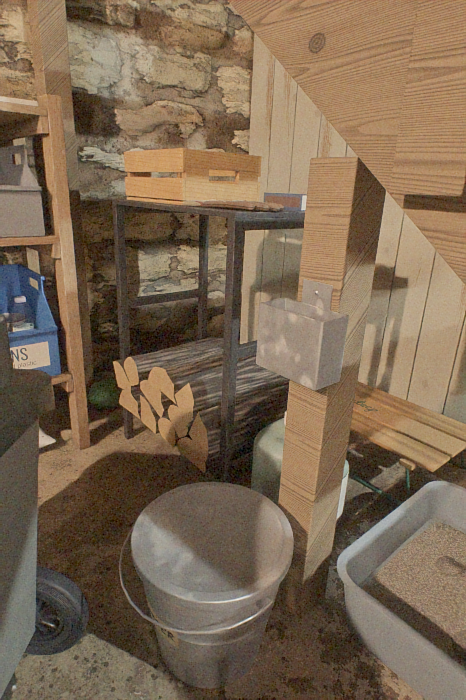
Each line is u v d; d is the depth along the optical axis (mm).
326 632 904
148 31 1663
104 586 986
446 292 1496
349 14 581
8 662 667
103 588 981
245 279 2268
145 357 1348
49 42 1368
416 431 1368
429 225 555
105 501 1249
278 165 1952
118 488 1304
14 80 1430
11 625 651
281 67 1836
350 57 591
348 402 795
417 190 518
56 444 1508
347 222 647
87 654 843
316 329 647
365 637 863
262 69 1915
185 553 747
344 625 920
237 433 1141
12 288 1535
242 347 1023
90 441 1533
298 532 871
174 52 1754
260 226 947
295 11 642
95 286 1835
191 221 2013
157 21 1673
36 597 784
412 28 525
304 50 644
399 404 1540
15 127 1281
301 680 814
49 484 1309
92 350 1886
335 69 612
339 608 957
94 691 783
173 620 718
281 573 714
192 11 1736
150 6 1644
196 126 1907
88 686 790
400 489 1351
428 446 1310
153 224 1900
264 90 1929
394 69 550
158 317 2076
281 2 658
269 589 695
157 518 823
